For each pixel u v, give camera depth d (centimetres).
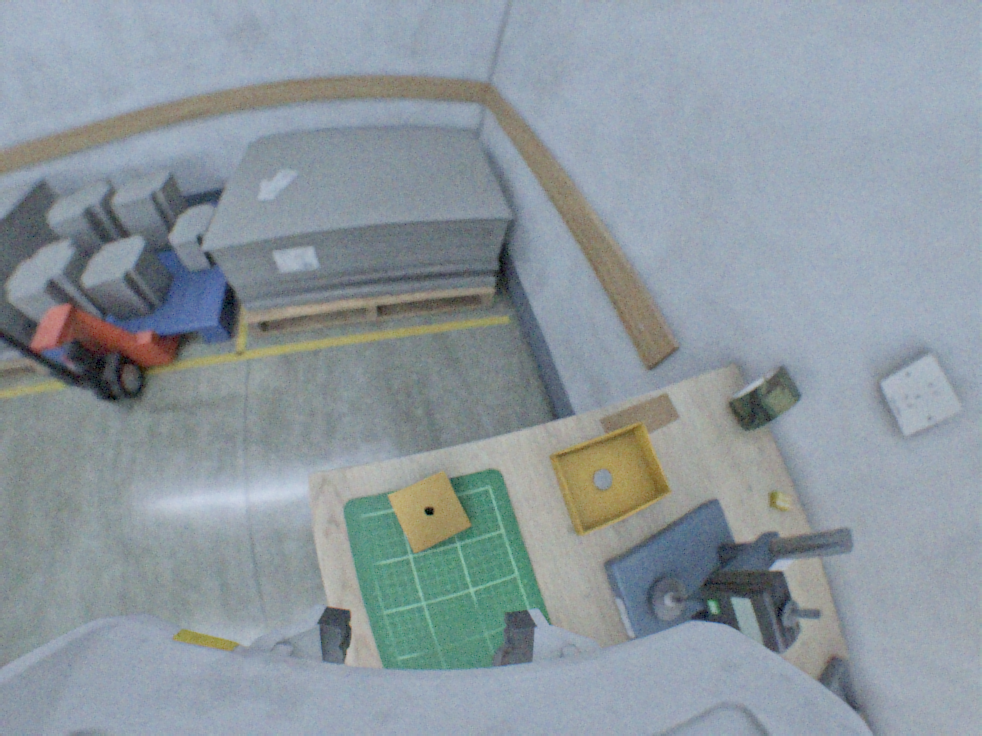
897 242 25.1
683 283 65.3
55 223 59.4
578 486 35.0
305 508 89.2
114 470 66.5
